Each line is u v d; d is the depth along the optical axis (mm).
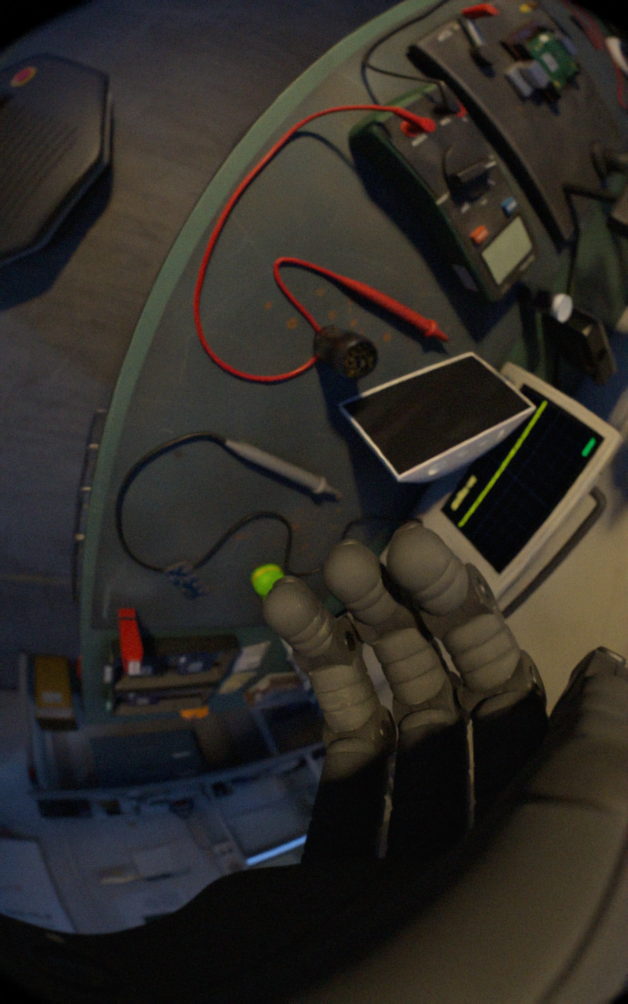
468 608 69
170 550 297
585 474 254
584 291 299
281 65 312
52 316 584
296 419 268
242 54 252
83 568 263
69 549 1053
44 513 914
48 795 772
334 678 81
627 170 123
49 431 771
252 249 165
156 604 336
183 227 139
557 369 370
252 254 167
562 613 469
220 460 261
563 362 376
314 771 1635
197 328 183
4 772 944
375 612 80
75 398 760
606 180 175
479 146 121
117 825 1148
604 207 209
